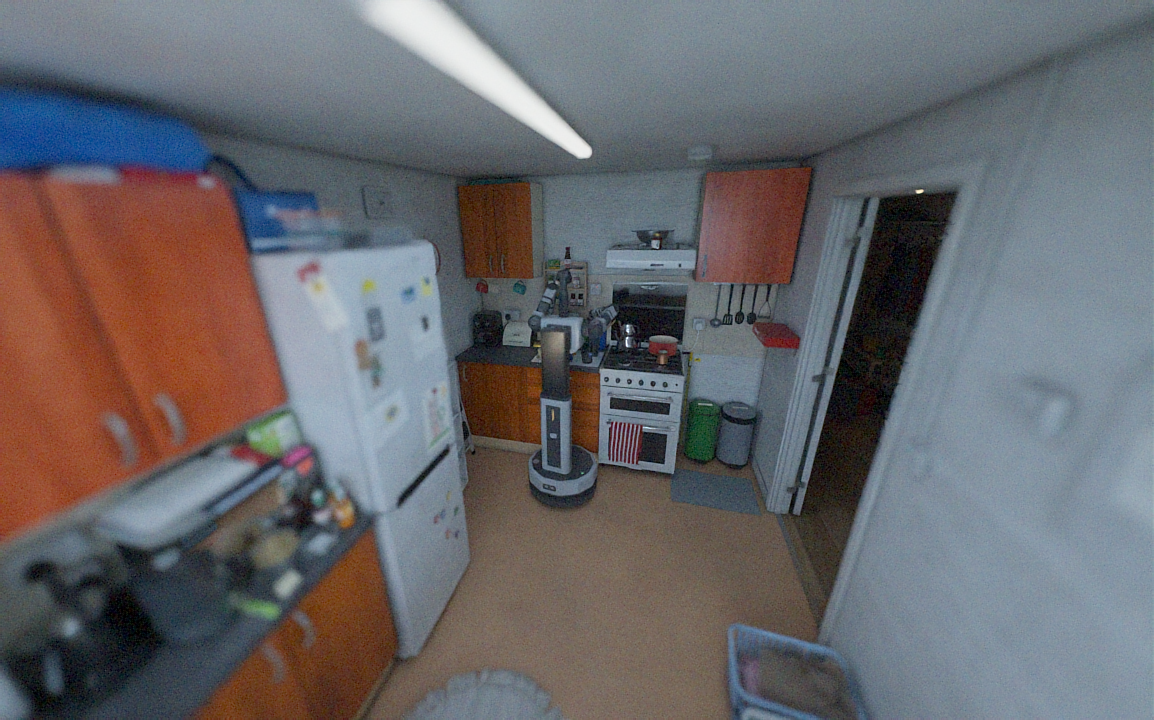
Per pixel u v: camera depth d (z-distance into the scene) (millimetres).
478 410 3314
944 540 1117
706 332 3105
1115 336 740
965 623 1025
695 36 749
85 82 904
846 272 2168
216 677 951
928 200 3850
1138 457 681
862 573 1510
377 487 1433
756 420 3162
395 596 1638
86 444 898
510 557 2355
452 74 912
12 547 1000
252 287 1238
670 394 2740
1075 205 831
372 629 1542
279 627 1147
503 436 3331
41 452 832
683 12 660
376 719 1602
